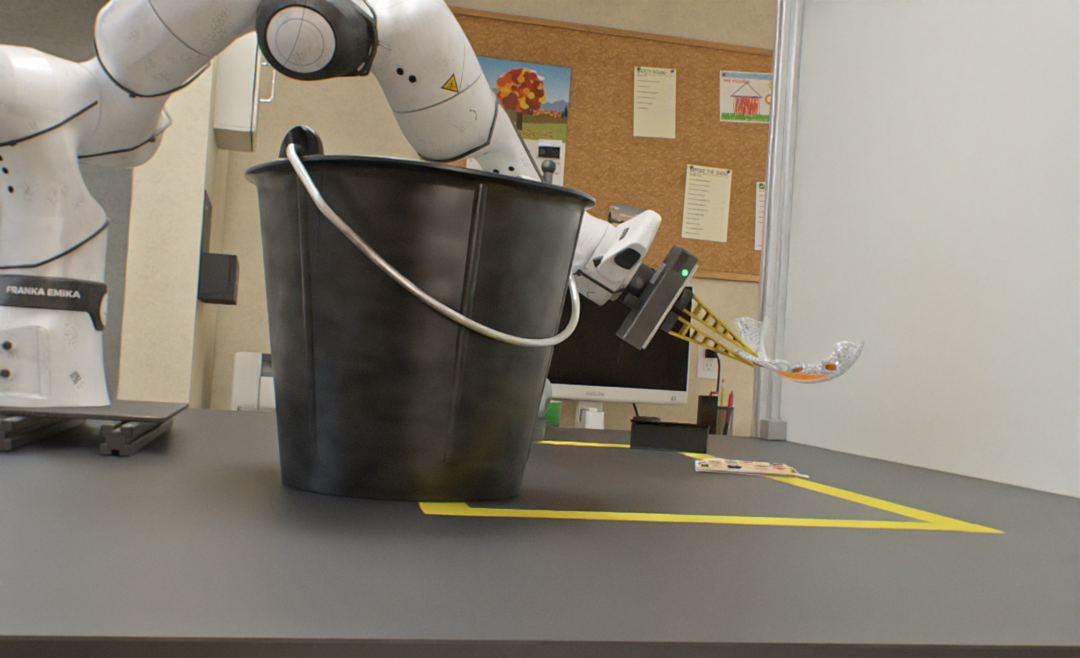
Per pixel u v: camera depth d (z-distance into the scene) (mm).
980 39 1605
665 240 3396
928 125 1723
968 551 852
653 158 3389
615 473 1285
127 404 1377
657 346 3188
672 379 3198
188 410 1912
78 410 1221
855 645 531
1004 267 1514
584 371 3138
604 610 568
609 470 1316
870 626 571
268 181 956
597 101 3349
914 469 1627
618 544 780
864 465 1643
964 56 1641
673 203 3403
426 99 1247
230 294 2128
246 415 1879
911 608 623
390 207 899
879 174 1860
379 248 904
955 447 1597
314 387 936
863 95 1932
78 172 1278
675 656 511
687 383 3213
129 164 1388
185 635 470
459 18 3254
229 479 1004
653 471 1339
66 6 4140
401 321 910
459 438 936
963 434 1580
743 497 1122
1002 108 1543
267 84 3138
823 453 1846
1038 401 1427
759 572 705
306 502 889
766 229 2196
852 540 871
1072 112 1401
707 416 2782
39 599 516
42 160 1248
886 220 1827
